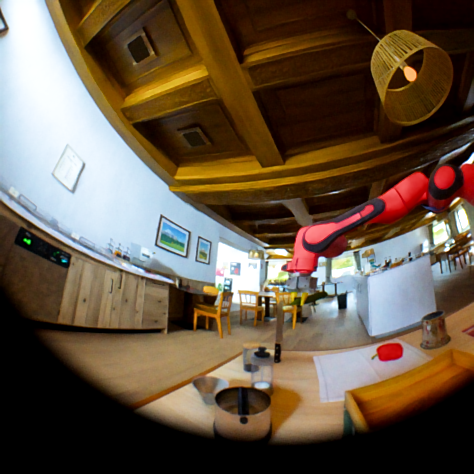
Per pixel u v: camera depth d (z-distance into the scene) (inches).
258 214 167.09
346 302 114.63
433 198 14.84
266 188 105.48
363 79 78.69
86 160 57.92
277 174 101.87
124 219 69.79
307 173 101.49
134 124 86.44
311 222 169.68
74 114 54.99
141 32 61.92
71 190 42.70
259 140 90.91
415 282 46.92
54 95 42.48
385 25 55.93
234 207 163.32
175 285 70.81
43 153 32.36
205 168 114.81
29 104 27.49
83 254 24.71
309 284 16.30
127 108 79.32
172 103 77.44
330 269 268.52
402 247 248.97
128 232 68.11
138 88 81.33
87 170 56.85
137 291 36.22
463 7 48.94
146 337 21.34
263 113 84.09
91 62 60.73
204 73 70.69
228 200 119.09
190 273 97.83
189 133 98.17
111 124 79.98
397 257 237.79
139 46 65.63
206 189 111.44
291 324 78.86
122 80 77.14
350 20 63.31
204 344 32.54
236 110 79.73
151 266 70.06
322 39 64.48
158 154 104.91
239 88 73.06
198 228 132.88
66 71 50.14
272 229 202.62
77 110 57.30
